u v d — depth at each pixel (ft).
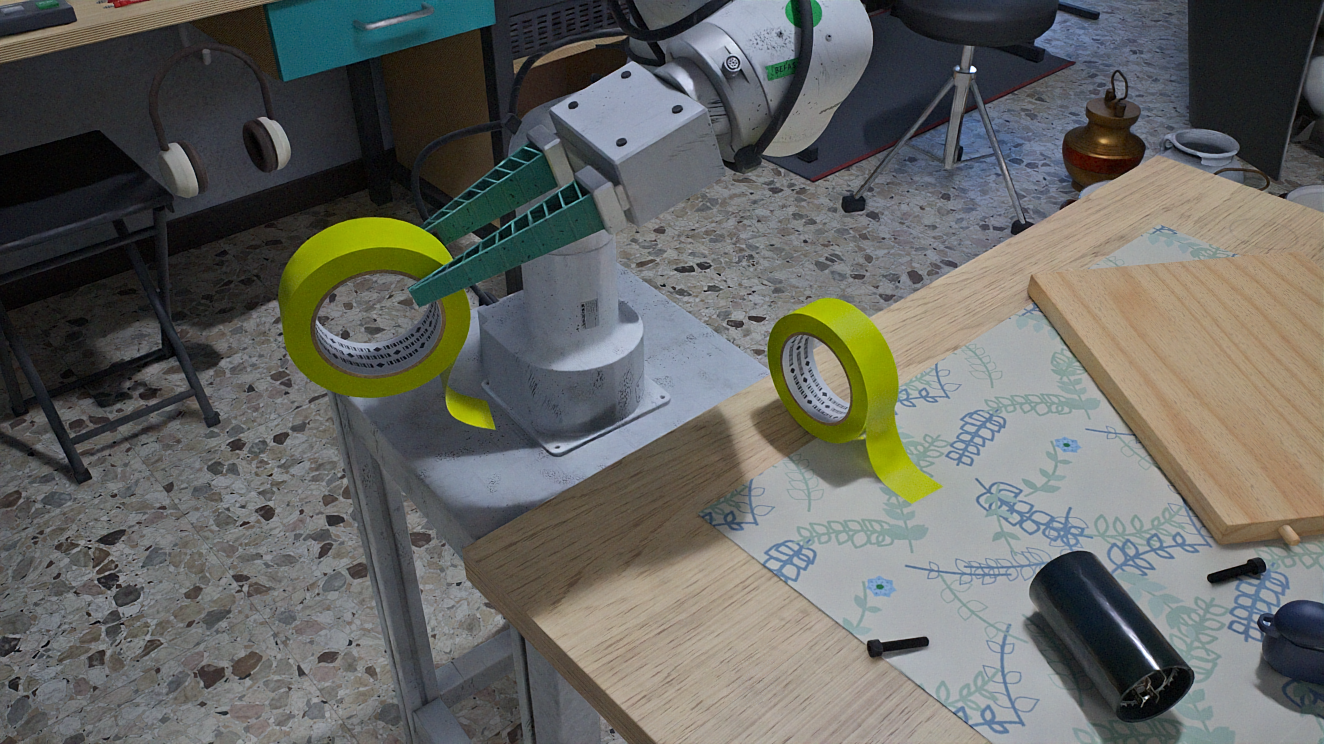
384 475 3.691
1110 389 2.717
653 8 2.272
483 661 4.561
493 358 3.248
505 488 3.042
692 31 2.033
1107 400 2.732
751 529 2.382
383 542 3.835
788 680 2.075
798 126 2.172
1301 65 8.265
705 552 2.334
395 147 8.766
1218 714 2.013
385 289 7.642
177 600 5.428
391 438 3.212
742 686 2.064
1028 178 8.916
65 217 5.424
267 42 5.458
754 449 2.596
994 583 2.259
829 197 8.680
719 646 2.138
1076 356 2.870
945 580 2.266
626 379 3.166
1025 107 10.003
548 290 2.997
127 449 6.318
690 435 2.637
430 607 5.382
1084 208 3.510
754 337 7.175
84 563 5.626
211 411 6.442
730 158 2.130
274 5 5.331
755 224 8.346
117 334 7.219
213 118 7.786
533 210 1.948
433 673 4.339
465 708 4.921
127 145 7.487
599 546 2.349
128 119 7.415
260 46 5.547
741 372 3.459
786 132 2.195
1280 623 2.014
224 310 7.439
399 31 5.824
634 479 2.515
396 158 8.863
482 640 5.221
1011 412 2.696
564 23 7.595
